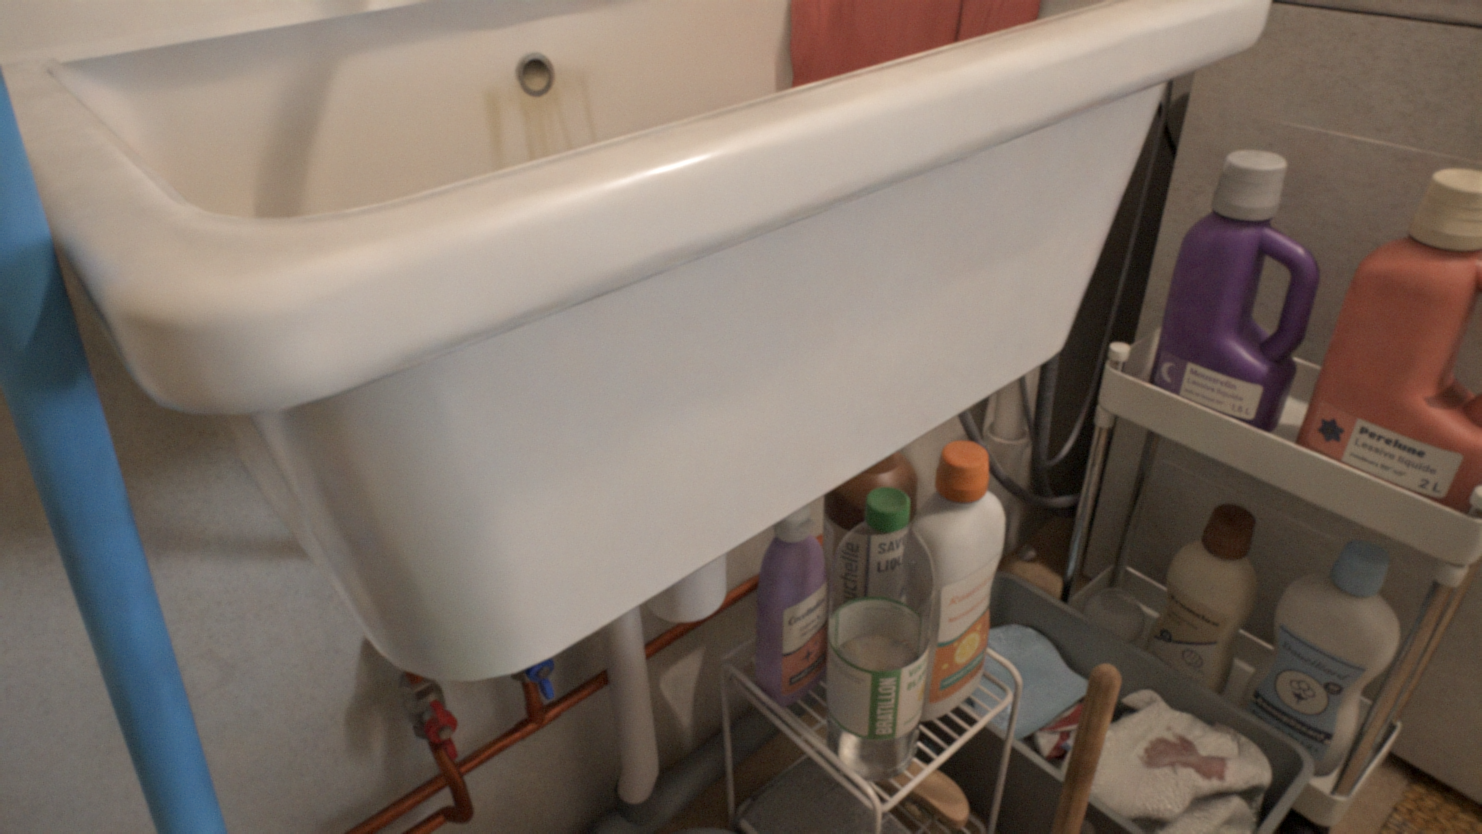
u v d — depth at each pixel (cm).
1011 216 47.9
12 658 58.4
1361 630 96.6
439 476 32.0
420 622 37.3
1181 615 113.1
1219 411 98.3
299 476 32.4
